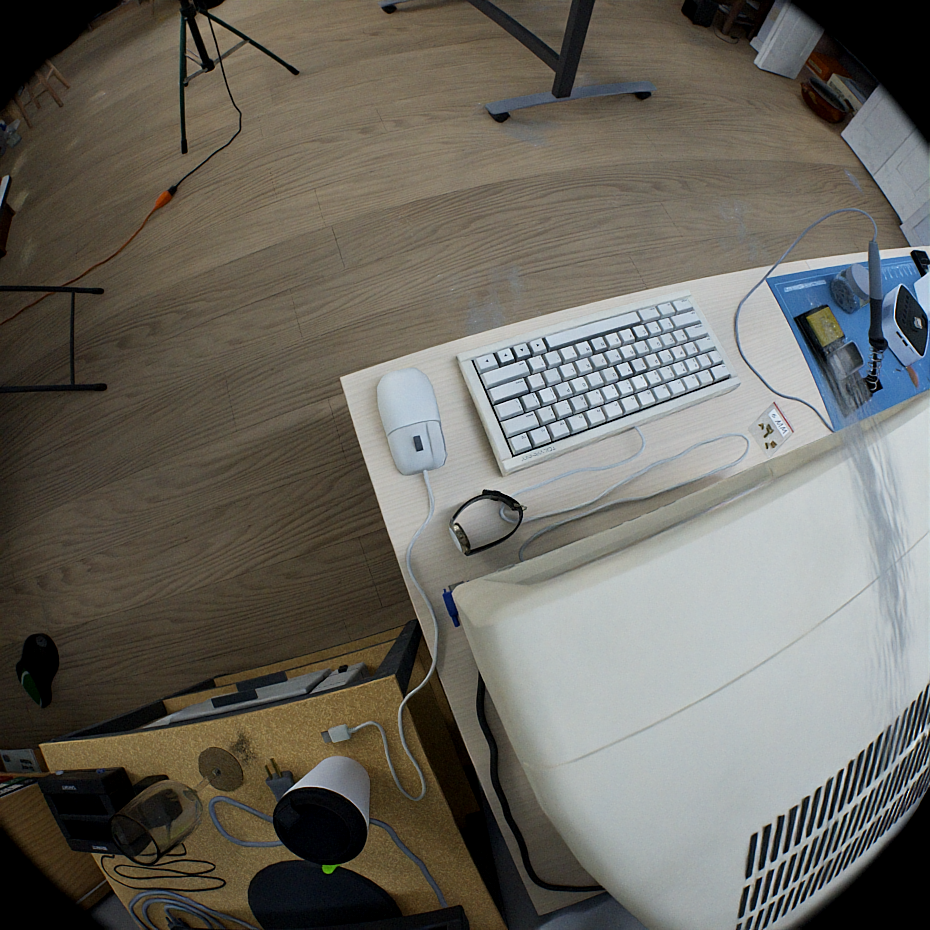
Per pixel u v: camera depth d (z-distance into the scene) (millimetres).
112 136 1562
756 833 157
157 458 1298
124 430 1310
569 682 159
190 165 1505
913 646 166
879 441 180
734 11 1631
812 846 170
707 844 154
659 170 1539
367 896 447
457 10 1739
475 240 1444
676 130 1596
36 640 1115
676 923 164
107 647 1189
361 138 1525
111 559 1239
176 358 1354
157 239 1437
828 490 174
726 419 580
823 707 160
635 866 152
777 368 597
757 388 590
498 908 487
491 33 1693
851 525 172
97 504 1266
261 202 1464
